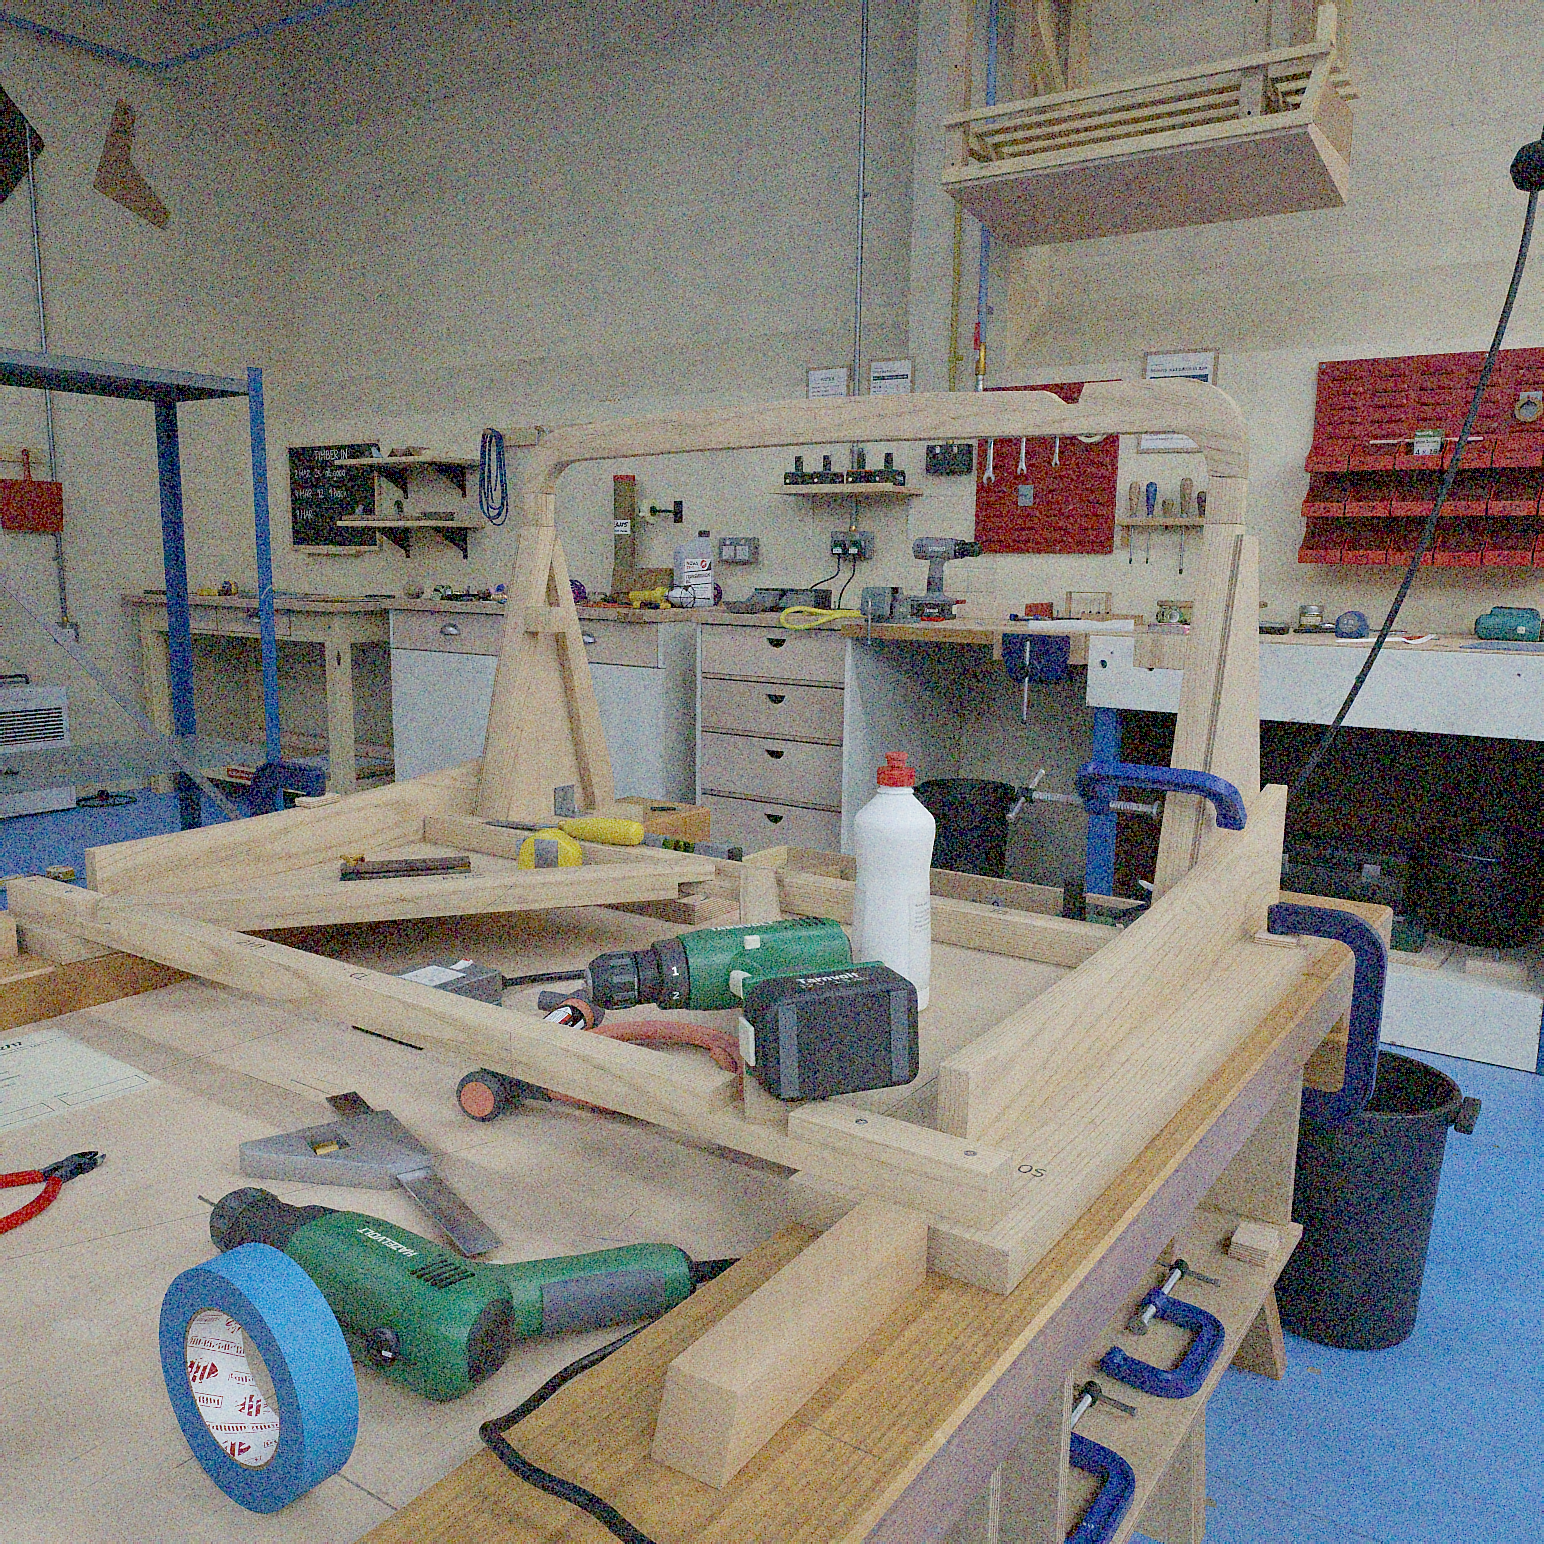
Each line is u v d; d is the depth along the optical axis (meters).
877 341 4.476
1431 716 2.811
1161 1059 1.023
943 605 3.801
